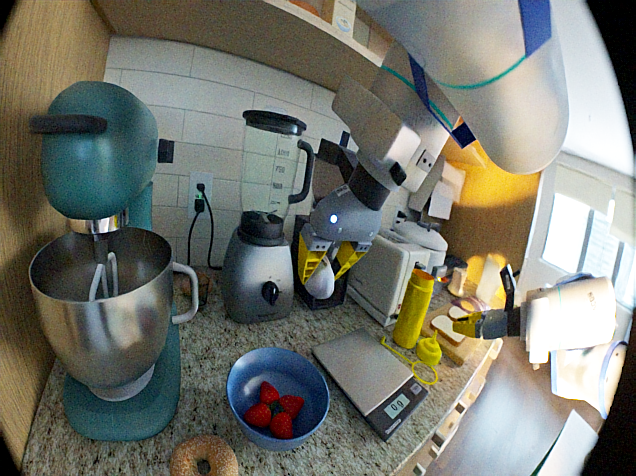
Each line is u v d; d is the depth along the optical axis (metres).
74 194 0.137
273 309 0.517
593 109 0.824
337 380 0.382
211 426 0.272
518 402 1.309
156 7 0.321
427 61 0.096
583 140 1.295
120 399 0.214
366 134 0.193
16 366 0.120
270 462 0.247
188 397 0.300
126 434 0.190
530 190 0.796
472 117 0.115
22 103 0.131
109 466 0.157
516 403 1.305
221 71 0.573
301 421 0.302
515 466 0.793
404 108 0.182
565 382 0.212
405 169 0.204
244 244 0.485
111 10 0.287
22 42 0.097
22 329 0.148
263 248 0.494
